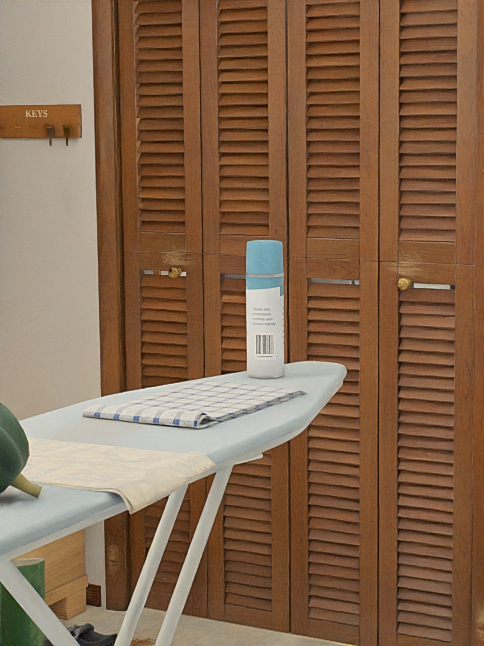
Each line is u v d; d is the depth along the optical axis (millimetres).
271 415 2232
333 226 3622
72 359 4042
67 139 3921
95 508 1745
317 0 3570
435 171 3484
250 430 2126
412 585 3644
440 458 3564
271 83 3651
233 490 3866
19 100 4019
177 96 3809
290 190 3663
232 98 3724
